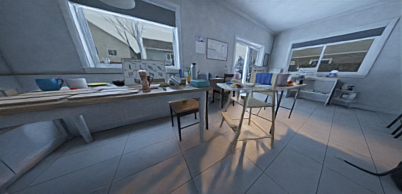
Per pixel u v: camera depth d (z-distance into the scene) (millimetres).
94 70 1333
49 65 1110
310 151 985
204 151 992
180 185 679
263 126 1472
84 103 458
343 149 1007
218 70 2648
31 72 1052
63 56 1150
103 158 878
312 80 3014
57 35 1080
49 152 910
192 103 1269
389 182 683
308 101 2884
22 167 687
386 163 837
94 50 1348
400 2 1730
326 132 1315
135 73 933
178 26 1769
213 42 2293
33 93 537
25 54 998
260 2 2102
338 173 756
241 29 2674
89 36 1282
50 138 910
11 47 941
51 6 1001
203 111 984
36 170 745
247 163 857
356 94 2340
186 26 1858
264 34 3344
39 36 1015
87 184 664
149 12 1503
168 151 983
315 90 2918
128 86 830
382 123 1573
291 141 1138
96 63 1398
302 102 2770
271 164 845
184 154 950
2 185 607
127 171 767
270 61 4042
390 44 1882
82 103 454
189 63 2125
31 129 781
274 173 765
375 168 793
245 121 1626
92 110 518
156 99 698
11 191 603
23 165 694
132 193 624
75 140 1101
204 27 2065
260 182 701
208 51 2291
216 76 2591
